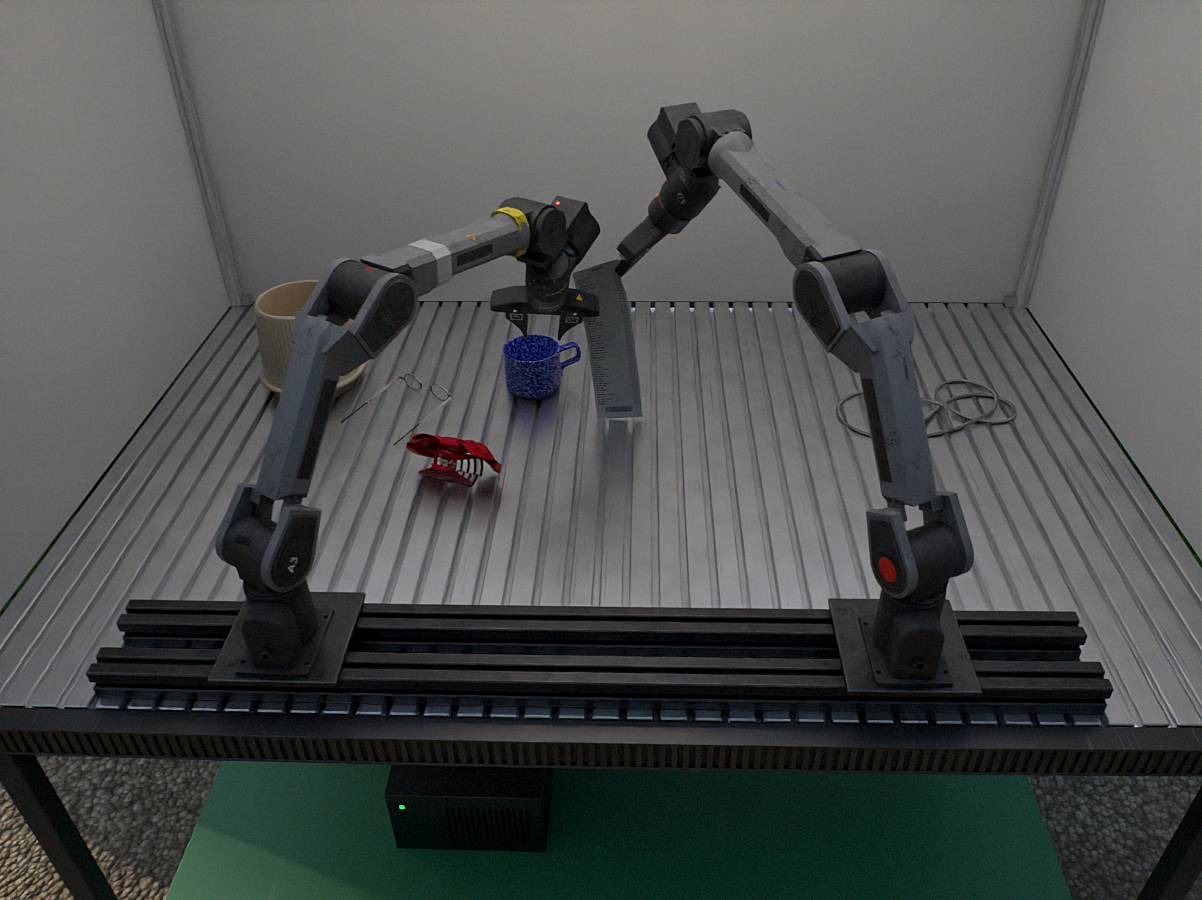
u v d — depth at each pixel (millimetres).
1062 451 1417
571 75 1592
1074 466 1387
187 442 1469
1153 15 1337
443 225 1752
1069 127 1594
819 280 946
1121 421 1430
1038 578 1206
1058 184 1650
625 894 1571
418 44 1571
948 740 1007
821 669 1034
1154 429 1336
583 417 1531
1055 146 1618
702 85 1595
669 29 1546
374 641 1108
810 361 1639
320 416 978
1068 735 1009
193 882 1595
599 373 1463
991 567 1217
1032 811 1681
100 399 1397
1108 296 1473
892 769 1027
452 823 1594
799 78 1583
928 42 1543
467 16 1544
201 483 1384
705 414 1511
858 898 1558
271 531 983
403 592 1196
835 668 1033
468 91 1613
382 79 1605
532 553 1252
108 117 1408
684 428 1480
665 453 1428
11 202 1191
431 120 1643
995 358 1663
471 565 1235
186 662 1060
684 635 1083
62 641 1135
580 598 1184
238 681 1023
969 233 1728
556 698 1038
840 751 1010
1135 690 1052
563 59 1578
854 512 1310
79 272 1340
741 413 1512
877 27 1533
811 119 1621
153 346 1550
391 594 1211
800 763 1028
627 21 1541
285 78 1609
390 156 1681
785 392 1560
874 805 1697
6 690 1084
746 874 1596
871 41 1546
